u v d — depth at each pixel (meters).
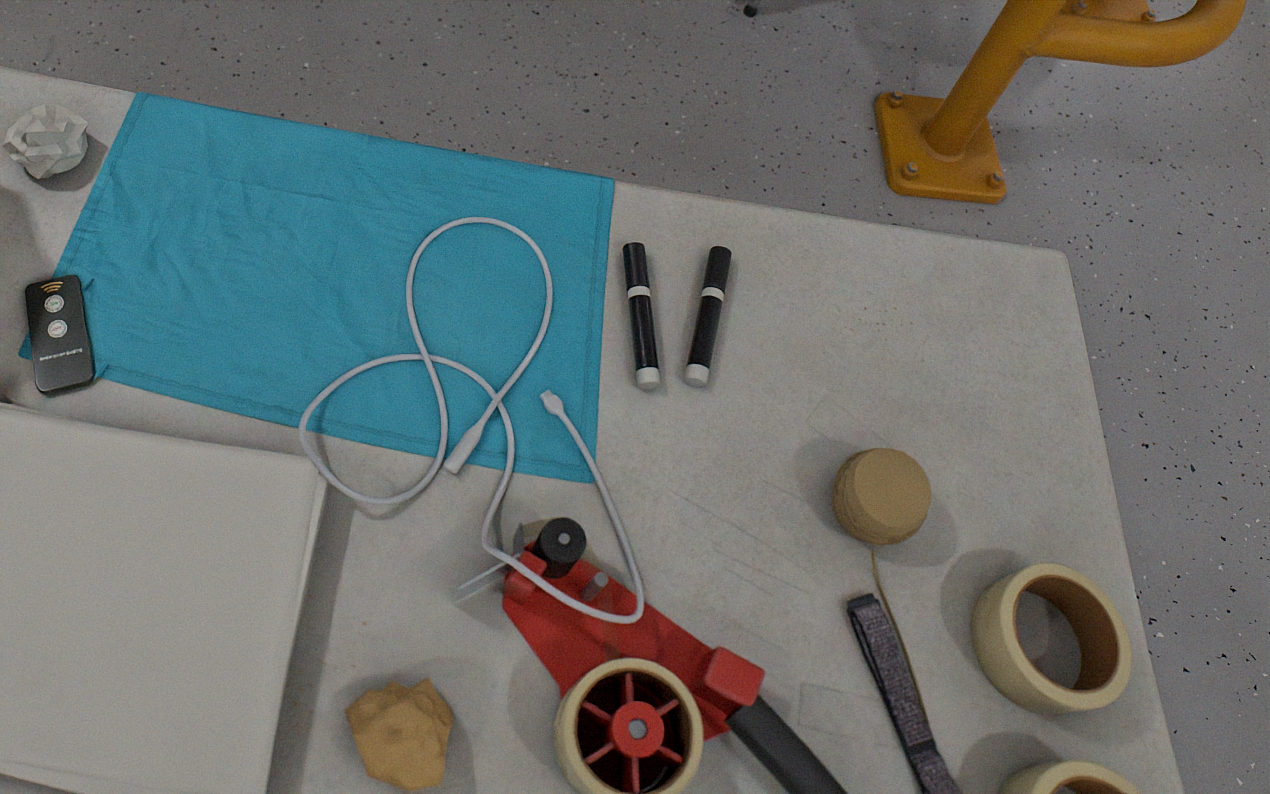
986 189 1.803
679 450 0.797
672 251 0.924
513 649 0.692
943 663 0.681
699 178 1.851
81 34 2.040
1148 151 1.906
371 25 2.081
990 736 0.648
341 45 2.043
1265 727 1.230
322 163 0.978
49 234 0.915
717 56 2.052
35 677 0.637
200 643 0.659
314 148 0.989
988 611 0.682
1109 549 0.734
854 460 0.749
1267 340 1.622
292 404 0.816
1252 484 1.452
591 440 0.802
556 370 0.843
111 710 0.626
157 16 2.079
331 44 2.044
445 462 0.781
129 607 0.673
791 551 0.740
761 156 1.887
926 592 0.716
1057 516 0.753
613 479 0.781
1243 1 1.658
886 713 0.659
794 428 0.809
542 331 0.862
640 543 0.746
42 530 0.706
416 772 0.602
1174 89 2.019
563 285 0.898
